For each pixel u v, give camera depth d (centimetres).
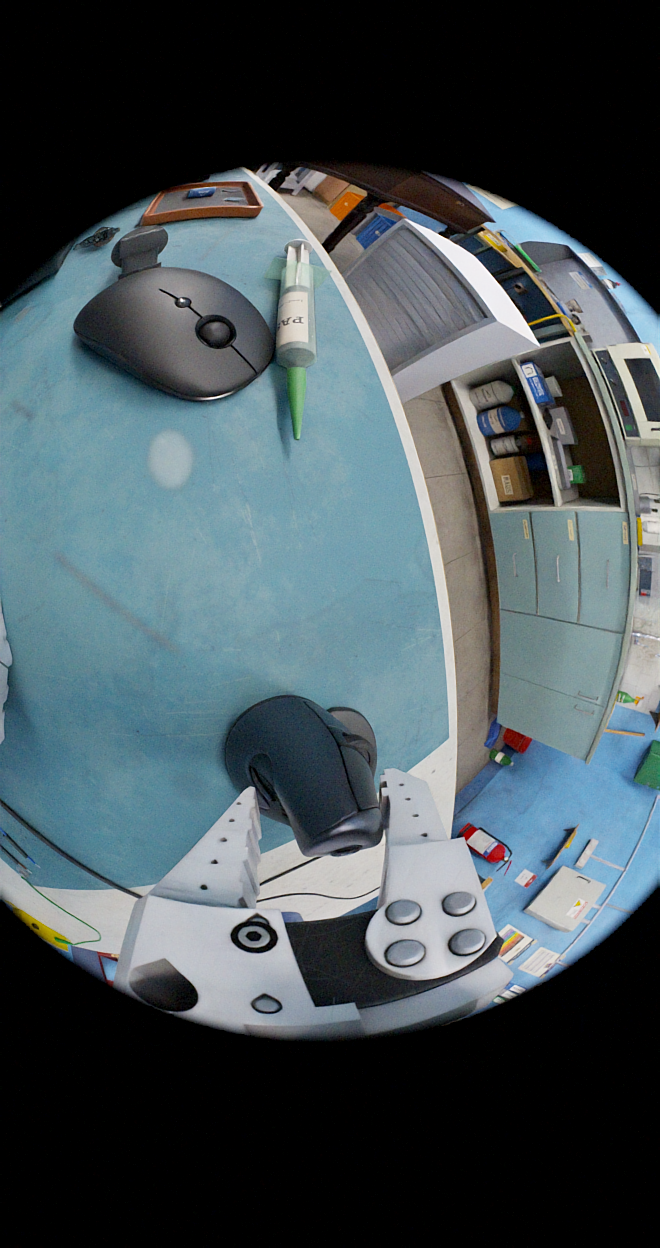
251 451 10.2
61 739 7.6
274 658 11.8
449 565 128.6
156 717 9.8
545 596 109.9
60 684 7.7
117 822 8.8
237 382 8.8
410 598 14.8
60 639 7.6
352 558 12.9
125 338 5.2
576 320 41.3
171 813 10.2
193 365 7.4
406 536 14.1
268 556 11.2
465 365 59.4
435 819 6.1
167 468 8.9
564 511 87.0
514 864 97.1
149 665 9.5
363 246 77.3
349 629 13.3
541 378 71.1
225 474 9.9
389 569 13.9
